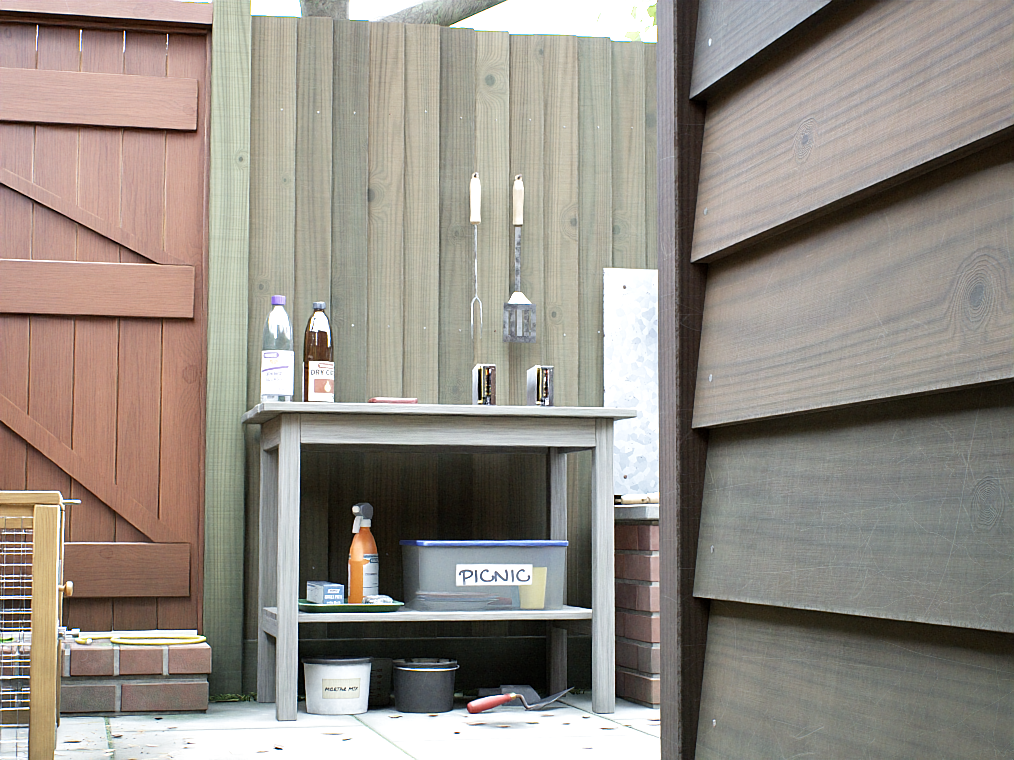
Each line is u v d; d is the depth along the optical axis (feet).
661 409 4.477
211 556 14.961
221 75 15.307
